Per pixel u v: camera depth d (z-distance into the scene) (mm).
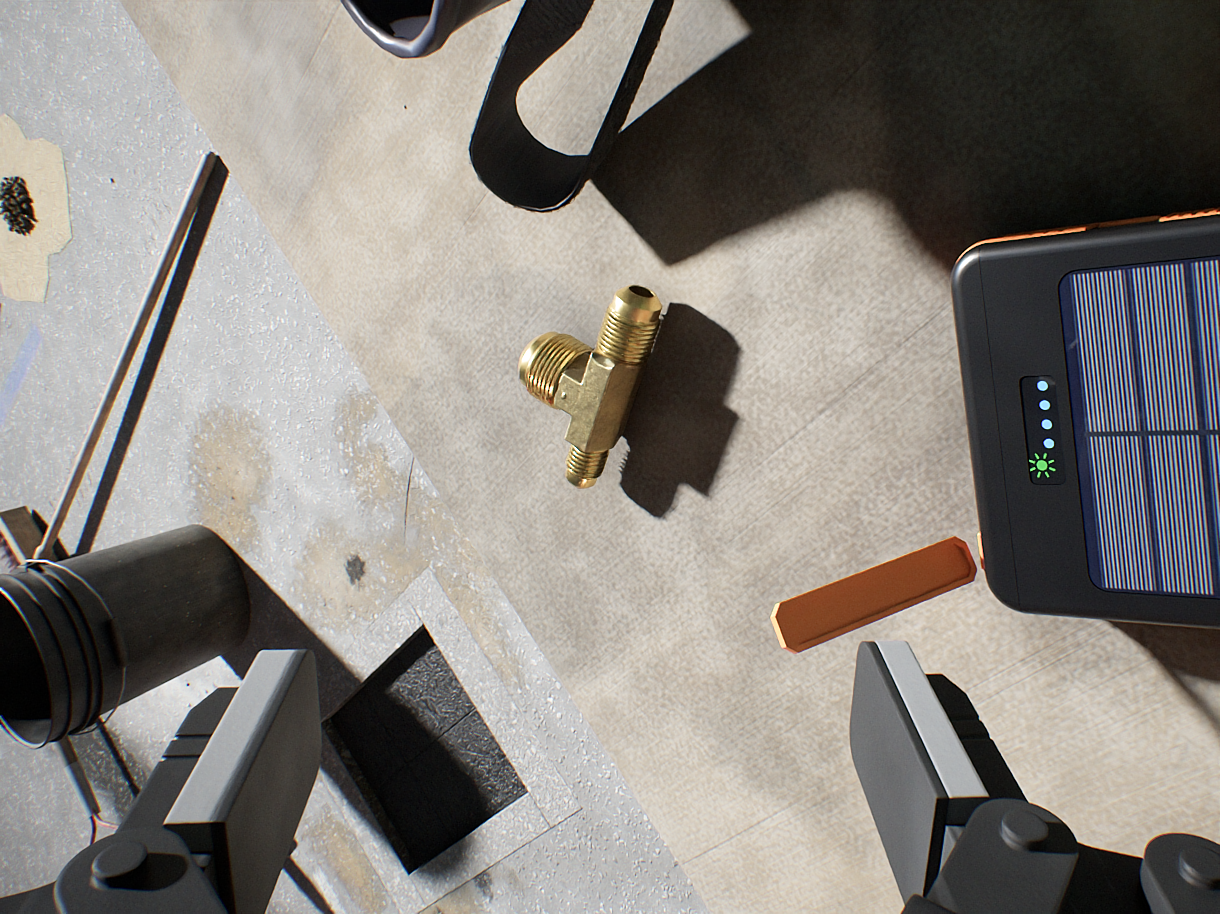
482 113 263
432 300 345
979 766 134
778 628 212
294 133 368
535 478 334
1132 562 209
